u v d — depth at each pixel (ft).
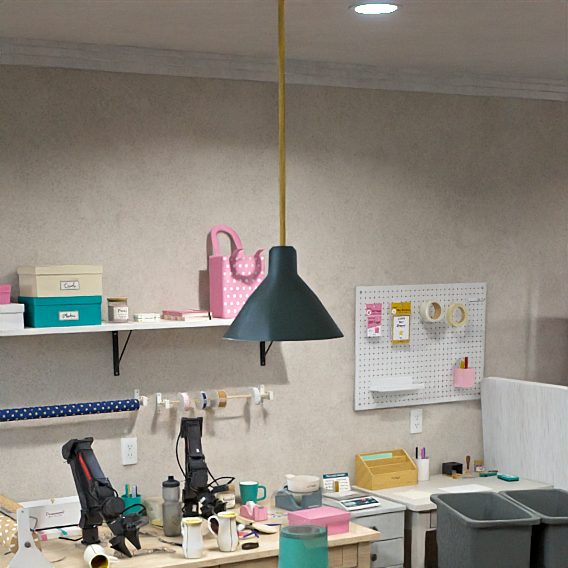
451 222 17.949
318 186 16.668
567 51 15.489
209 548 14.417
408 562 18.834
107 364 15.598
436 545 19.057
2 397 14.972
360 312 17.350
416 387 17.764
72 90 14.652
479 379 18.731
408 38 14.363
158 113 15.271
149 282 15.669
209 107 15.609
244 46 14.785
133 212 15.365
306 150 16.460
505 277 18.686
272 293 7.571
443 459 18.780
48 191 14.750
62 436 15.479
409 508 16.653
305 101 16.303
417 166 17.440
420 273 17.846
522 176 18.461
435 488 17.637
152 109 15.220
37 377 15.151
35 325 14.283
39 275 14.158
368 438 17.963
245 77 15.705
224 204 15.993
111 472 15.932
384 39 14.411
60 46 14.257
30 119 14.463
